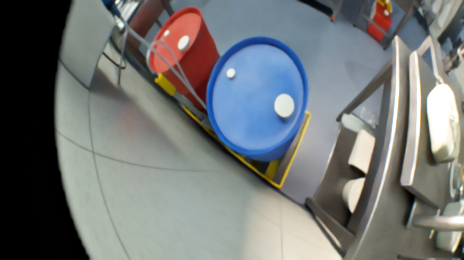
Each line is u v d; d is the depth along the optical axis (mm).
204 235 160
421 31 1649
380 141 460
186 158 375
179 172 269
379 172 312
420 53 692
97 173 51
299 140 1064
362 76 1325
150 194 133
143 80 680
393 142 306
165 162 248
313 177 1087
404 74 366
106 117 124
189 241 126
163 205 141
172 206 158
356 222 383
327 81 1311
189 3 1765
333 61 1372
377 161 431
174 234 115
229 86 537
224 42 1470
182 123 748
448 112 165
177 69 582
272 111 504
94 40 71
